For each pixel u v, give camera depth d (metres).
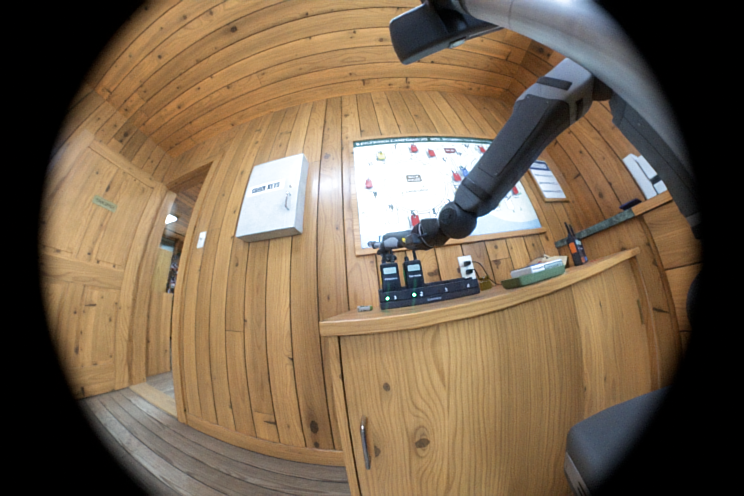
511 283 0.322
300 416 0.519
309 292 0.700
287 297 0.697
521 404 0.205
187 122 1.010
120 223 0.658
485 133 0.998
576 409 0.169
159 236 1.064
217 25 0.452
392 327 0.262
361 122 1.067
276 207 0.749
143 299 0.828
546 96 0.125
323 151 0.980
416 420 0.222
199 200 0.930
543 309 0.265
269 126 1.167
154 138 0.958
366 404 0.239
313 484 0.320
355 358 0.269
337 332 0.264
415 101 1.156
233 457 0.361
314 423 0.508
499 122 1.057
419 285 0.476
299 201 0.787
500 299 0.262
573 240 0.411
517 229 0.724
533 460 0.147
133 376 0.540
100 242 0.496
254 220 0.735
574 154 0.713
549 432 0.165
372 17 0.652
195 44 0.491
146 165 0.958
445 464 0.180
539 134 0.150
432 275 0.695
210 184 0.996
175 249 3.817
